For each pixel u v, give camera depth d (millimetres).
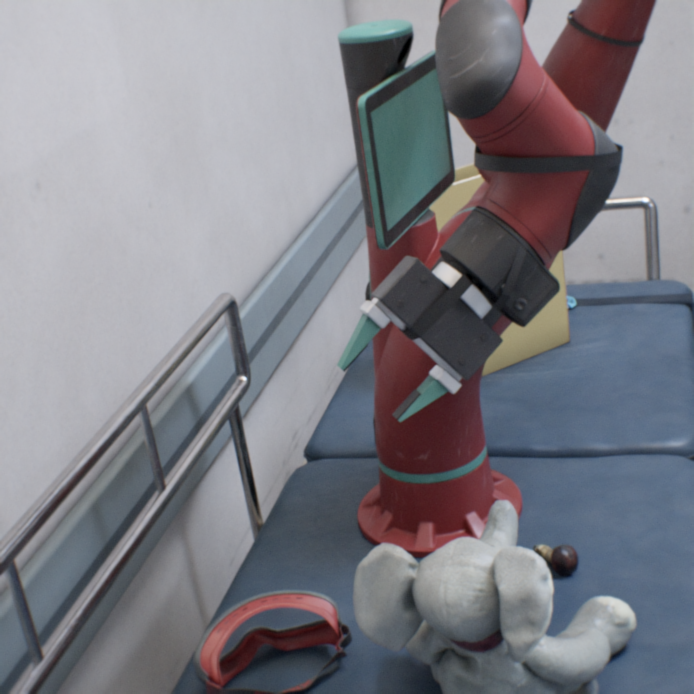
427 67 1315
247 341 1883
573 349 1869
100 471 1433
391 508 1425
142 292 1566
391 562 1073
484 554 1036
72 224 1390
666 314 1944
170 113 1679
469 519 1398
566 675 1058
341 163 2552
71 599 1308
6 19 1268
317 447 1694
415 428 1346
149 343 1581
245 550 1897
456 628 1025
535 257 1019
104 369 1453
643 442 1565
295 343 2191
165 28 1674
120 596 1424
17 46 1287
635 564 1309
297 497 1562
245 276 1948
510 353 1839
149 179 1602
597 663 1077
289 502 1553
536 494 1478
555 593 1282
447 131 1384
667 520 1381
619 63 1315
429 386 1042
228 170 1892
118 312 1496
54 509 1107
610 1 1281
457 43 979
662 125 2584
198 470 1670
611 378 1752
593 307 2017
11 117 1270
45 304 1323
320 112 2412
